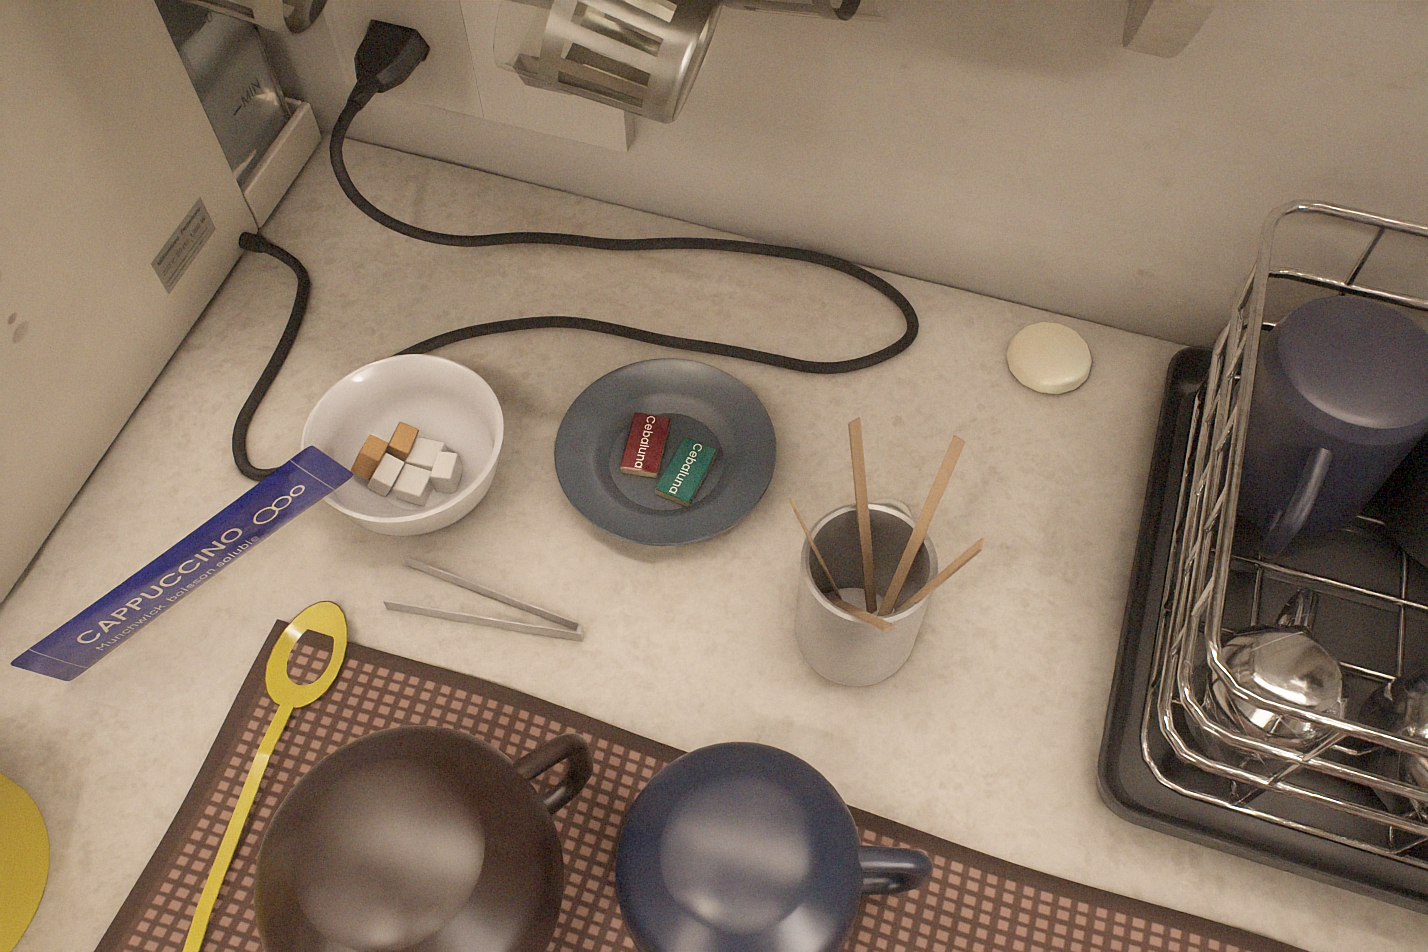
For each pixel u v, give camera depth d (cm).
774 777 49.1
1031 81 60.3
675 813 48.2
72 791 58.0
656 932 47.1
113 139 61.0
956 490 66.4
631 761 58.1
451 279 73.8
